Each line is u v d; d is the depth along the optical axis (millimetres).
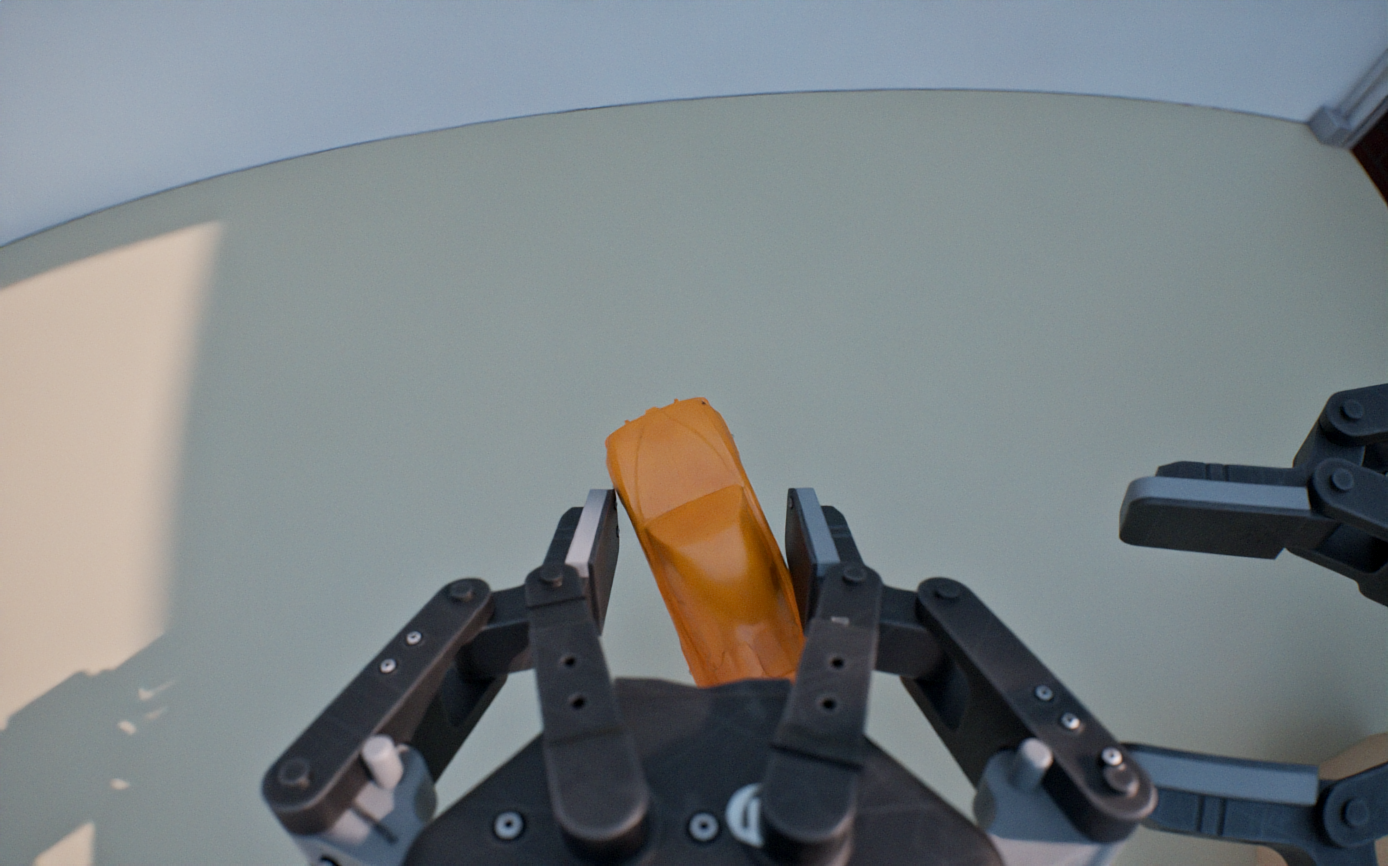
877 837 68
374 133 457
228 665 297
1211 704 285
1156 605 312
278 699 291
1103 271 414
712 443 160
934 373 375
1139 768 70
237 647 301
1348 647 290
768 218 427
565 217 426
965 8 418
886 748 286
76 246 428
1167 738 279
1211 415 364
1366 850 54
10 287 413
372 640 306
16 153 358
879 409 365
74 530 325
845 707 83
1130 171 463
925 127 473
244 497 338
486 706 117
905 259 413
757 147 457
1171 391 372
